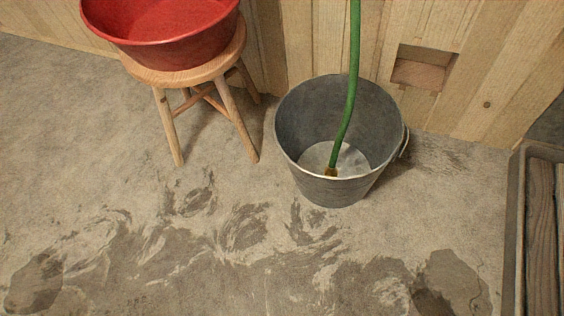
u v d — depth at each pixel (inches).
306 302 34.78
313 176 31.14
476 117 39.33
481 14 29.66
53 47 56.74
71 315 35.67
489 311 33.38
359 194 36.39
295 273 36.26
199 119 47.40
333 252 37.10
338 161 42.50
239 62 40.10
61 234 40.20
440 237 37.20
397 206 39.25
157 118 47.95
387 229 37.99
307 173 31.22
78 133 47.49
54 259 38.75
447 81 36.56
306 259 36.91
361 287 35.16
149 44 25.37
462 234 37.22
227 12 26.59
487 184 39.92
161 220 40.25
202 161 43.95
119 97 50.36
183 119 47.57
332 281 35.62
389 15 32.62
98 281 37.20
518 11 28.77
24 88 52.44
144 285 36.66
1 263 38.94
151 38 32.41
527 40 30.20
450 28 31.60
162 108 35.93
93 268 37.95
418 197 39.64
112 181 43.32
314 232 38.34
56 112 49.65
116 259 38.28
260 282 36.03
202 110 48.16
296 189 41.13
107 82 52.03
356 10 25.29
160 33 32.69
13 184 44.03
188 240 38.82
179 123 47.27
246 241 38.32
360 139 41.71
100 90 51.29
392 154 30.98
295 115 38.19
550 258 33.61
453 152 42.29
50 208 41.98
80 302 36.25
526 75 33.28
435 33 32.50
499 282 34.62
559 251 34.11
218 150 44.64
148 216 40.61
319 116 40.58
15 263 38.83
